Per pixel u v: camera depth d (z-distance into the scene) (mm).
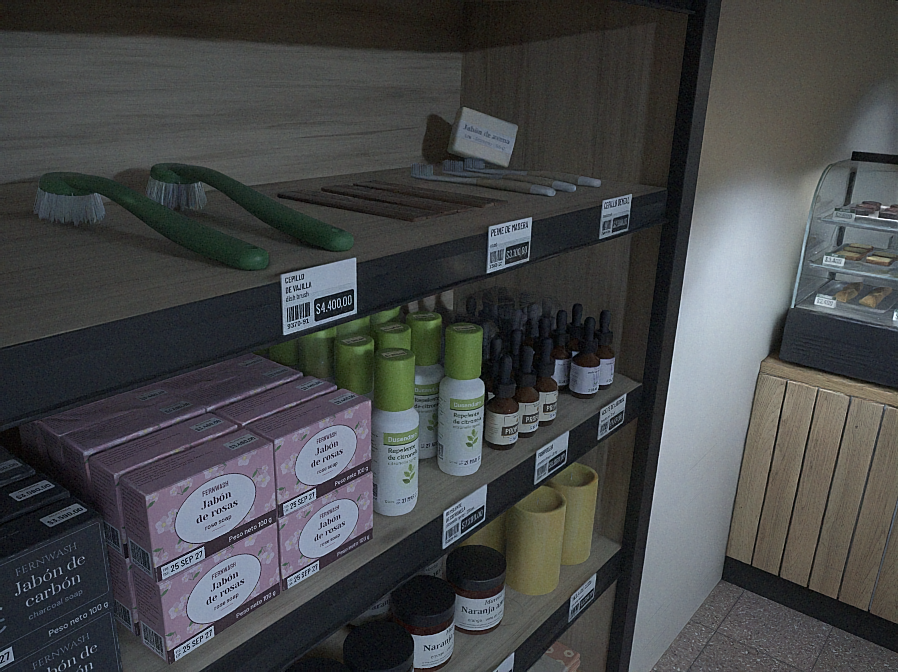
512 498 756
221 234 501
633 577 1049
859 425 2485
